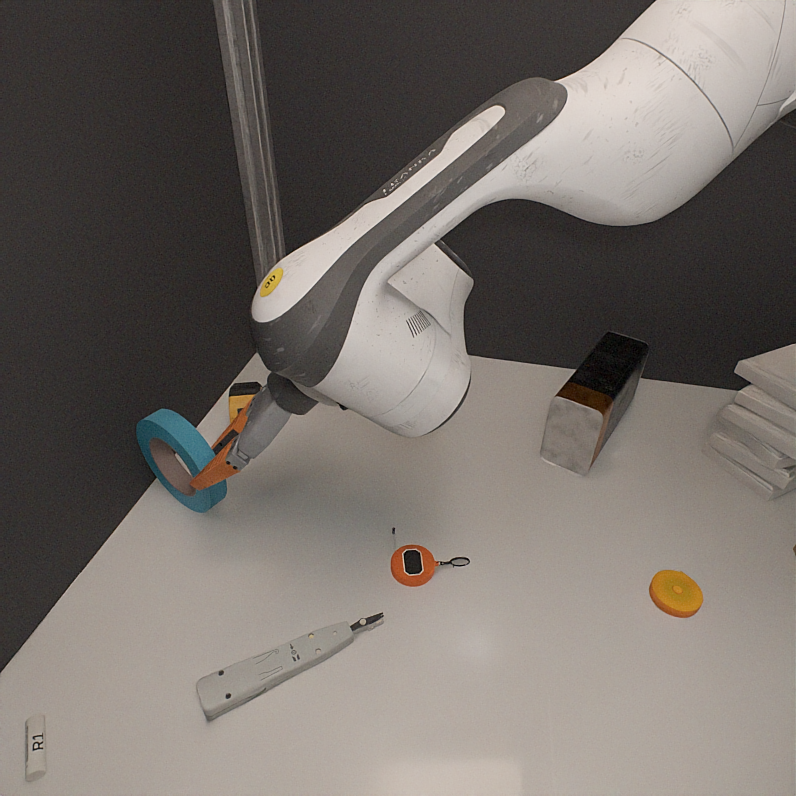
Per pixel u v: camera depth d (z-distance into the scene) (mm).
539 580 616
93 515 626
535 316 896
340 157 819
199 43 689
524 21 675
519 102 343
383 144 795
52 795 455
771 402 670
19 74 461
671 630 571
